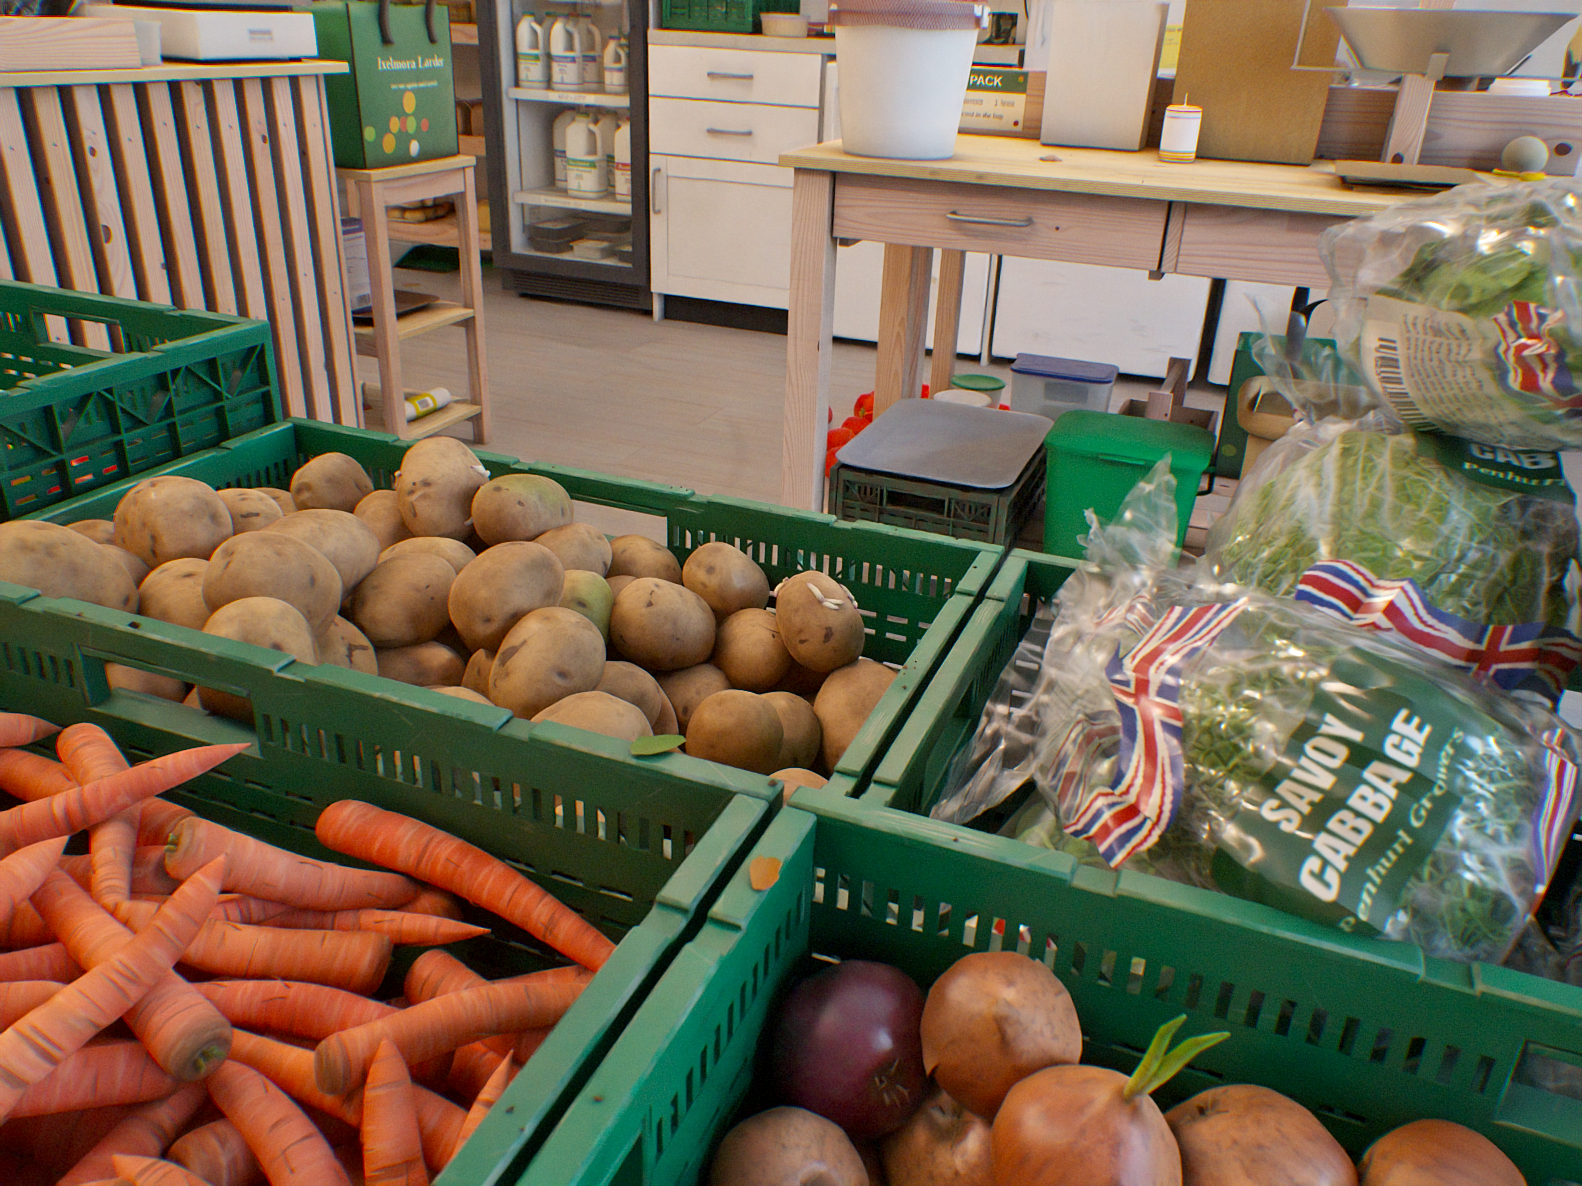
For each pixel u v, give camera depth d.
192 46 2.076
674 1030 0.361
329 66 2.305
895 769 0.591
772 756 0.708
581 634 0.684
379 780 0.543
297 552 0.660
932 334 3.889
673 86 3.891
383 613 0.758
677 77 3.875
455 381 3.507
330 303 2.445
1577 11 3.528
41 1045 0.395
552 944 0.510
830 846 0.465
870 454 2.135
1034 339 3.778
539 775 0.506
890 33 1.722
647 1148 0.359
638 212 4.097
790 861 0.437
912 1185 0.431
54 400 0.851
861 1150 0.458
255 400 1.040
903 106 1.768
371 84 2.453
